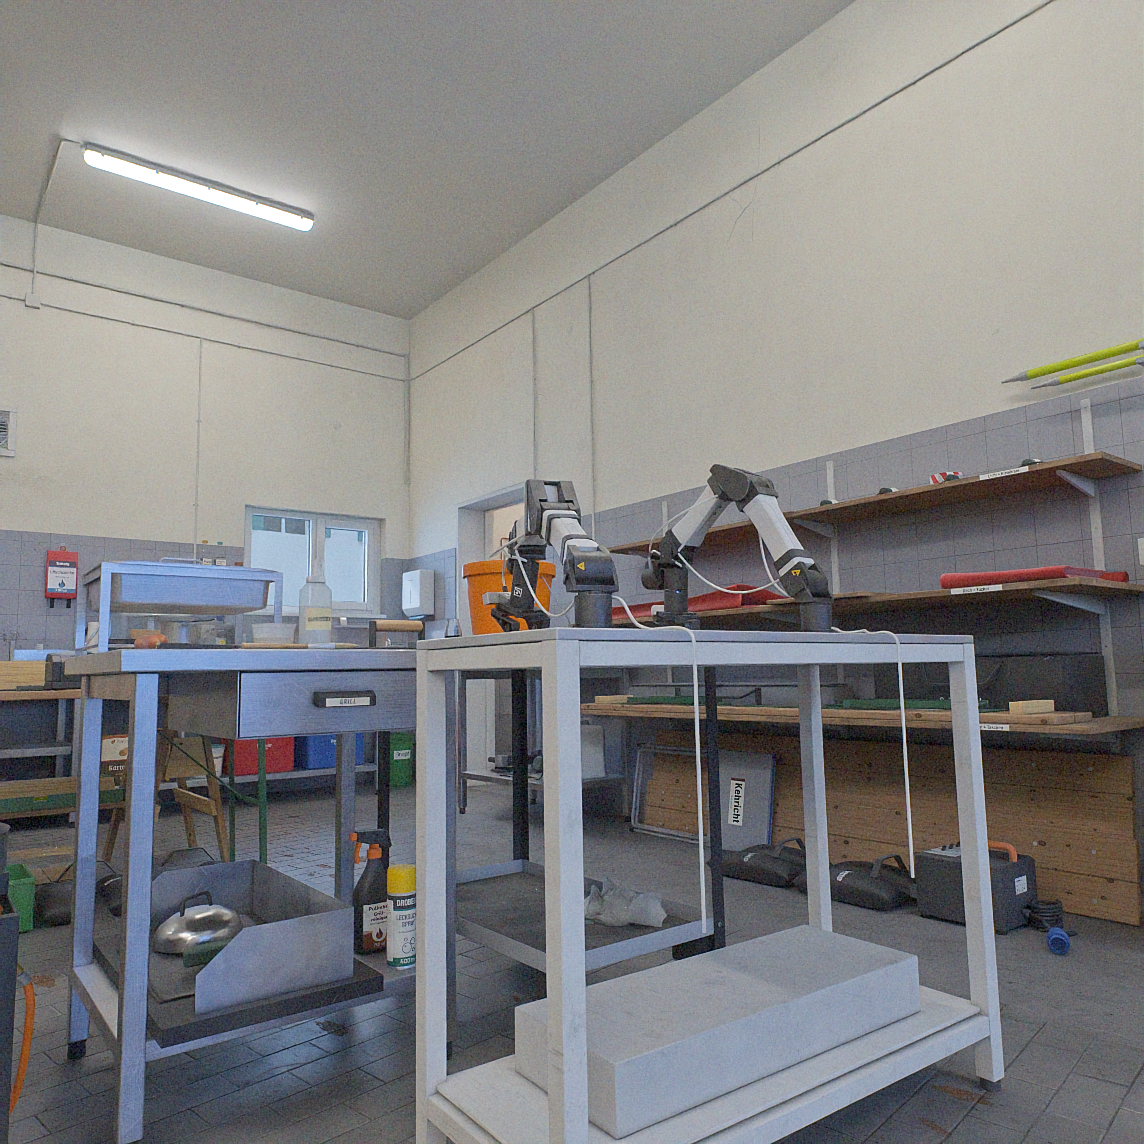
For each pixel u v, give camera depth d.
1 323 5.364
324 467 6.575
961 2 3.428
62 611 5.411
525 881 2.485
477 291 6.306
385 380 6.969
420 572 6.492
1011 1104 1.566
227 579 1.895
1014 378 3.134
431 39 4.008
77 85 4.271
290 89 4.329
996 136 3.285
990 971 1.635
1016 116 3.228
